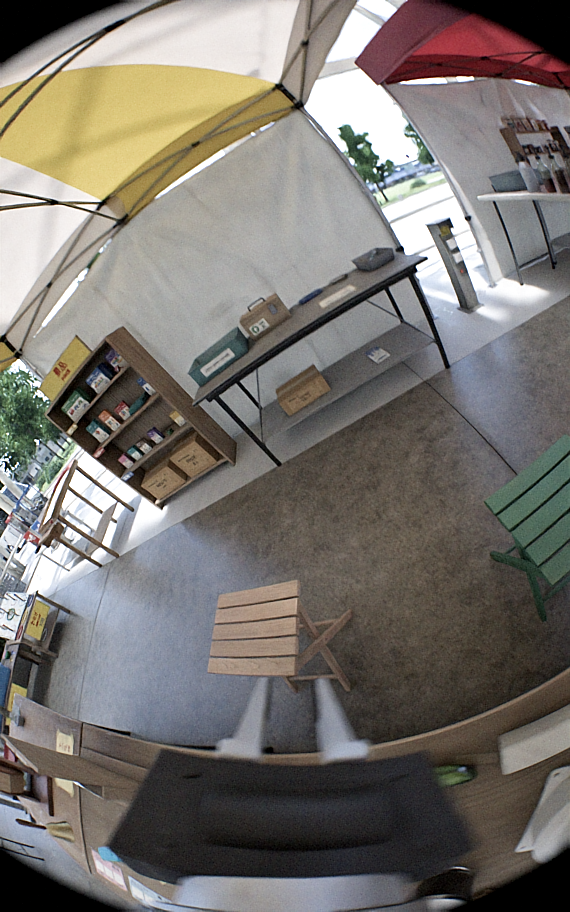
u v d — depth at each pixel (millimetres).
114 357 1870
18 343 1838
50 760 222
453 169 1298
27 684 2002
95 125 650
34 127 393
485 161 1199
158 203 1431
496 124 885
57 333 1893
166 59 386
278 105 1018
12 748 209
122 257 1640
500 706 187
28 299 1635
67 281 1642
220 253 1736
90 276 1667
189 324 2040
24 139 423
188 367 2252
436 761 178
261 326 1690
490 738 165
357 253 1807
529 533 495
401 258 1355
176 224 1552
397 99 923
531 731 125
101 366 1847
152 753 339
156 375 1956
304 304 1714
